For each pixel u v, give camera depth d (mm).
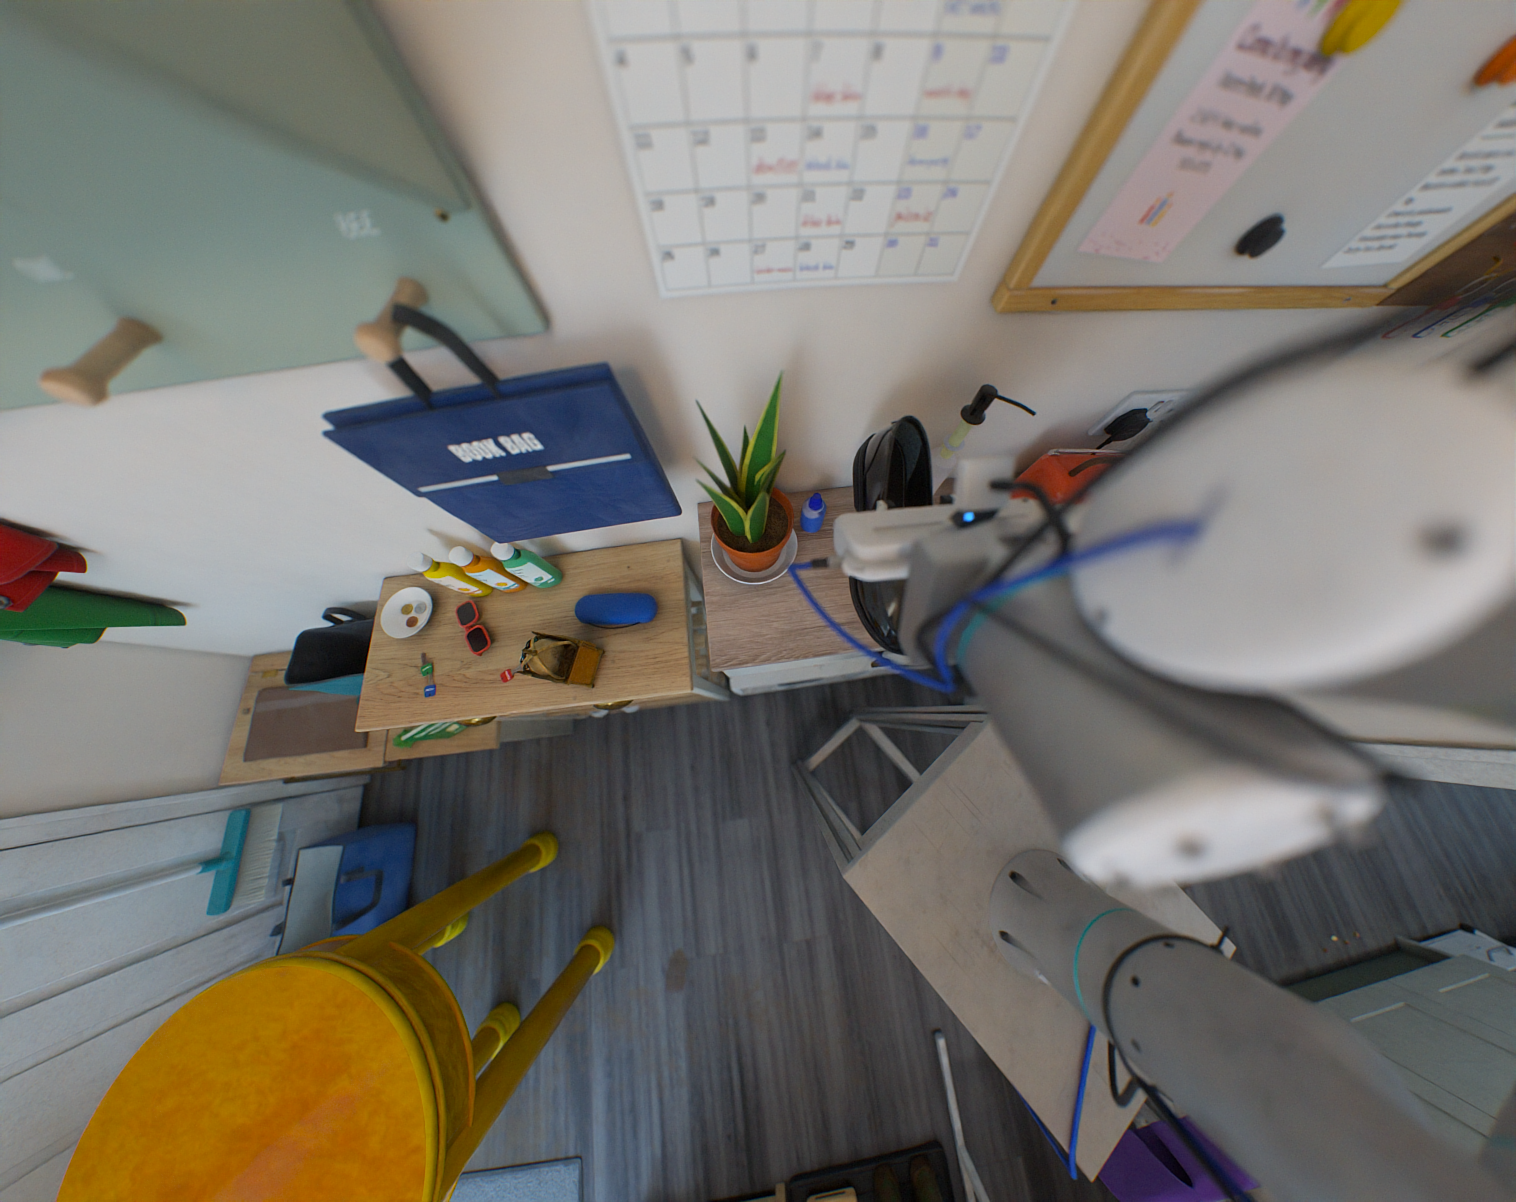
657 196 241
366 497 487
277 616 810
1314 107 219
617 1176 1019
